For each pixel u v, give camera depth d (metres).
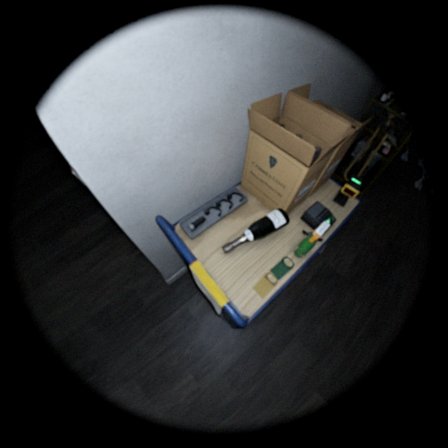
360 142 2.180
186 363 1.257
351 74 1.146
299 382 1.188
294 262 0.809
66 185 2.130
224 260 0.809
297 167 0.677
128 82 0.424
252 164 0.870
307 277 1.606
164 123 0.574
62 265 1.606
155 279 1.577
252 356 1.289
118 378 1.173
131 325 1.379
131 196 0.687
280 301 1.500
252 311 0.703
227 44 0.508
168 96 0.519
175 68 0.472
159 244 1.048
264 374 1.224
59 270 1.580
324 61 0.857
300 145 0.590
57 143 0.406
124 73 0.402
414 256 1.702
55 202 1.992
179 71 0.485
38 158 2.426
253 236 0.805
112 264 1.634
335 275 1.615
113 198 0.638
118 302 1.465
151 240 0.969
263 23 0.513
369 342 1.307
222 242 0.854
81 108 0.393
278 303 1.492
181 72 0.491
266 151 0.755
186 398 1.134
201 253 0.824
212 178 0.952
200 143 0.735
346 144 0.786
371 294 1.517
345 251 1.739
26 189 2.103
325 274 1.620
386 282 1.570
